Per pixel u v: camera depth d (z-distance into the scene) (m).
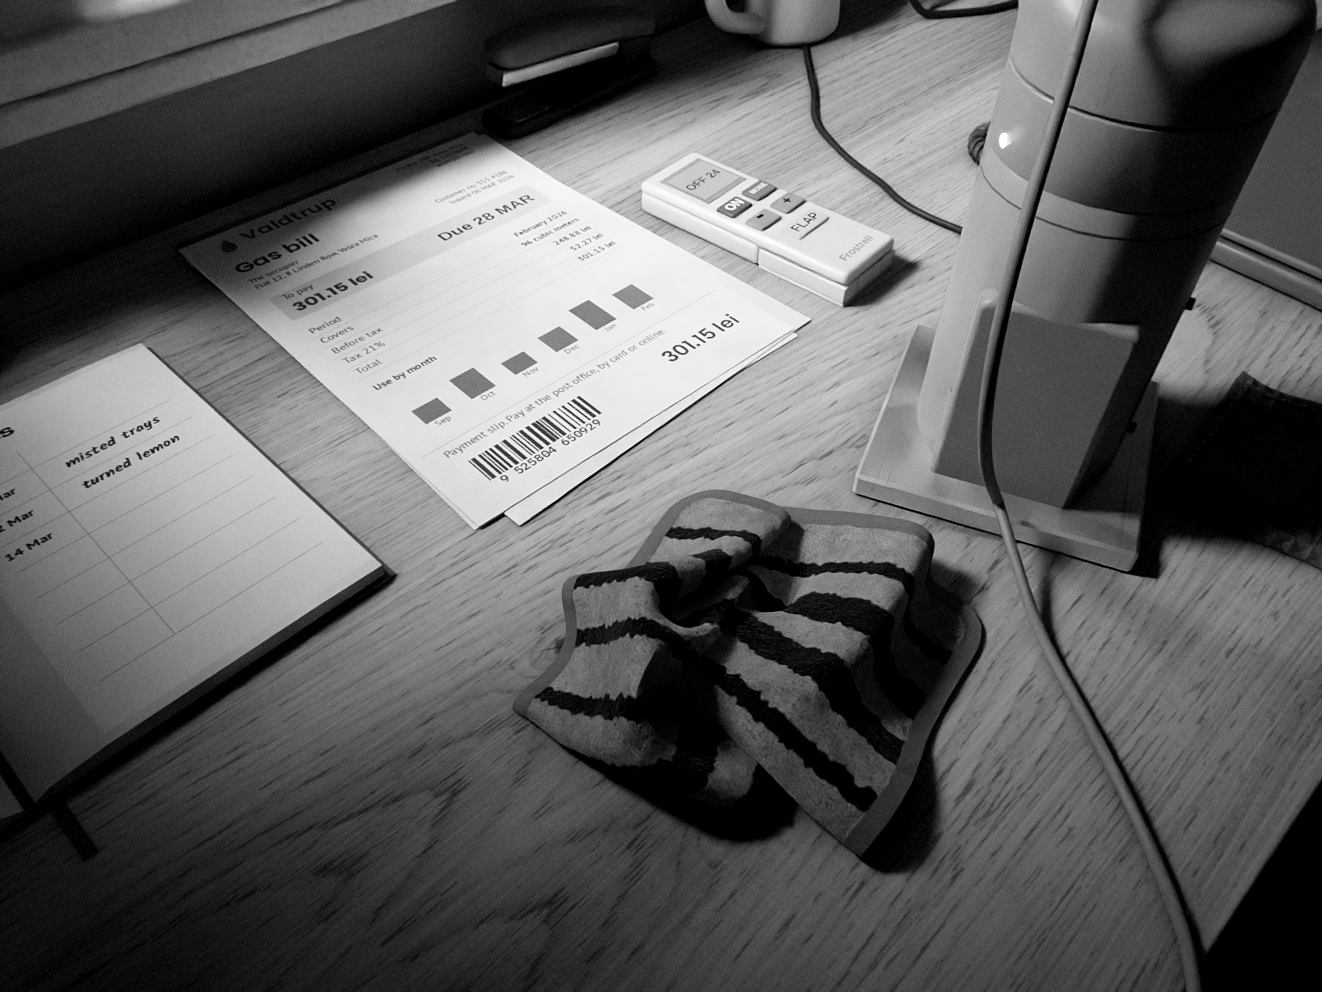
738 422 0.506
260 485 0.461
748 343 0.545
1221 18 0.316
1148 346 0.401
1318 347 0.550
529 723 0.390
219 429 0.485
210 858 0.353
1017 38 0.357
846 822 0.350
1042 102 0.348
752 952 0.334
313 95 0.658
